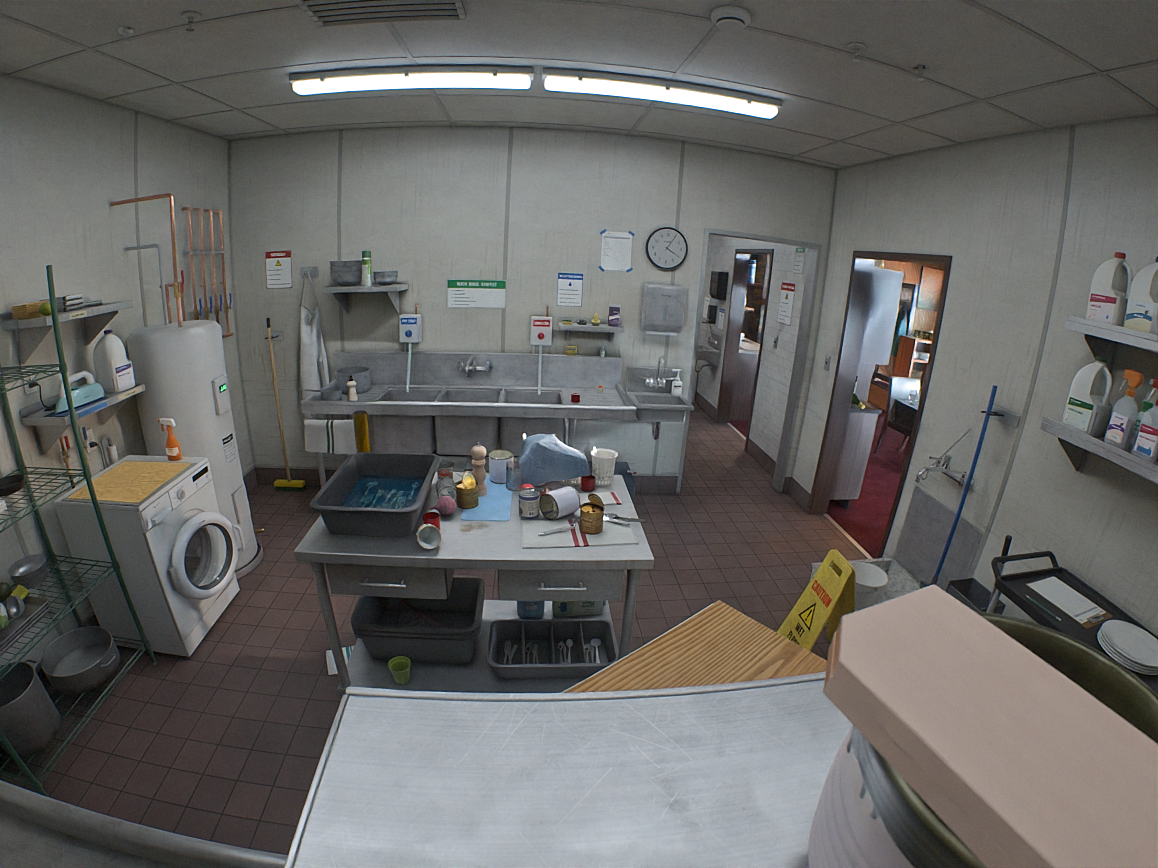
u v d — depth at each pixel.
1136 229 1.354
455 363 3.742
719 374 6.297
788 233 3.681
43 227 1.573
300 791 1.581
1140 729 0.210
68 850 0.558
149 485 1.965
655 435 3.897
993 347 2.204
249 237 3.267
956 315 2.457
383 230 3.391
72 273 1.810
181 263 2.709
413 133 3.172
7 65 1.084
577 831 0.347
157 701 1.798
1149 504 1.372
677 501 4.219
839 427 3.847
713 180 3.496
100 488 1.877
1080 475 1.704
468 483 1.935
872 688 0.212
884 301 3.590
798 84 1.983
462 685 1.941
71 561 1.880
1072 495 1.741
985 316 2.244
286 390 3.709
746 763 0.413
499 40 1.778
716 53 1.785
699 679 1.341
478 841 0.332
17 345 1.525
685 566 3.311
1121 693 0.231
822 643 2.605
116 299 2.159
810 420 4.124
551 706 0.472
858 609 2.703
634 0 1.406
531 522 1.886
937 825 0.166
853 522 3.992
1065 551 1.758
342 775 0.369
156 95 1.861
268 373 3.644
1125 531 1.471
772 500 4.327
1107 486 1.567
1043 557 1.876
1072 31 0.935
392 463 2.096
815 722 0.456
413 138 3.185
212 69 1.716
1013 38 1.102
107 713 1.654
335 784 0.359
